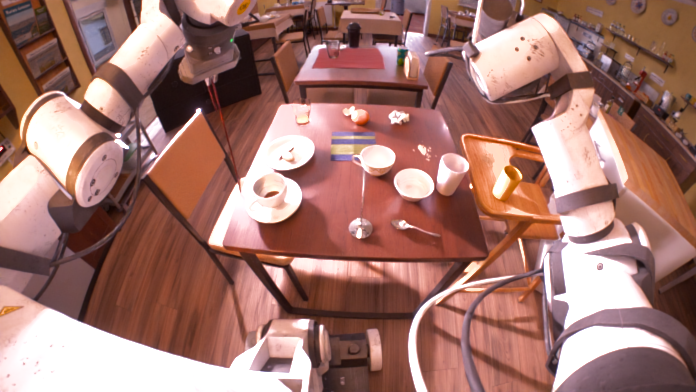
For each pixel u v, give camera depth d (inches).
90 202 6.32
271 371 17.14
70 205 5.24
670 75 46.29
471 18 135.21
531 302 45.52
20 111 23.59
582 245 7.37
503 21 6.98
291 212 25.42
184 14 9.56
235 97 99.46
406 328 44.80
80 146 5.24
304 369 15.35
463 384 36.18
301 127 36.27
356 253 23.37
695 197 41.16
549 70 7.25
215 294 48.42
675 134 47.73
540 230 32.98
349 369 34.56
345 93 66.41
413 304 48.00
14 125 22.08
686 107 41.11
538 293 46.68
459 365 38.88
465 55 8.23
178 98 83.81
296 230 24.97
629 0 54.41
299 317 46.39
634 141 28.95
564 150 7.17
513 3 141.23
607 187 6.35
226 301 47.61
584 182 6.83
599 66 90.93
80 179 5.27
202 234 58.32
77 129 5.25
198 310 45.59
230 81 92.92
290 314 46.73
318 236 24.55
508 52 7.30
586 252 6.88
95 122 6.35
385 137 34.60
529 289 41.48
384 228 25.13
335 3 139.14
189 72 13.96
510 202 28.24
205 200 65.57
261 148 33.31
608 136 29.96
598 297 4.58
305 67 52.35
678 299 32.01
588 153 6.58
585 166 6.70
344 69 50.98
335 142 33.76
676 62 39.90
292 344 20.68
